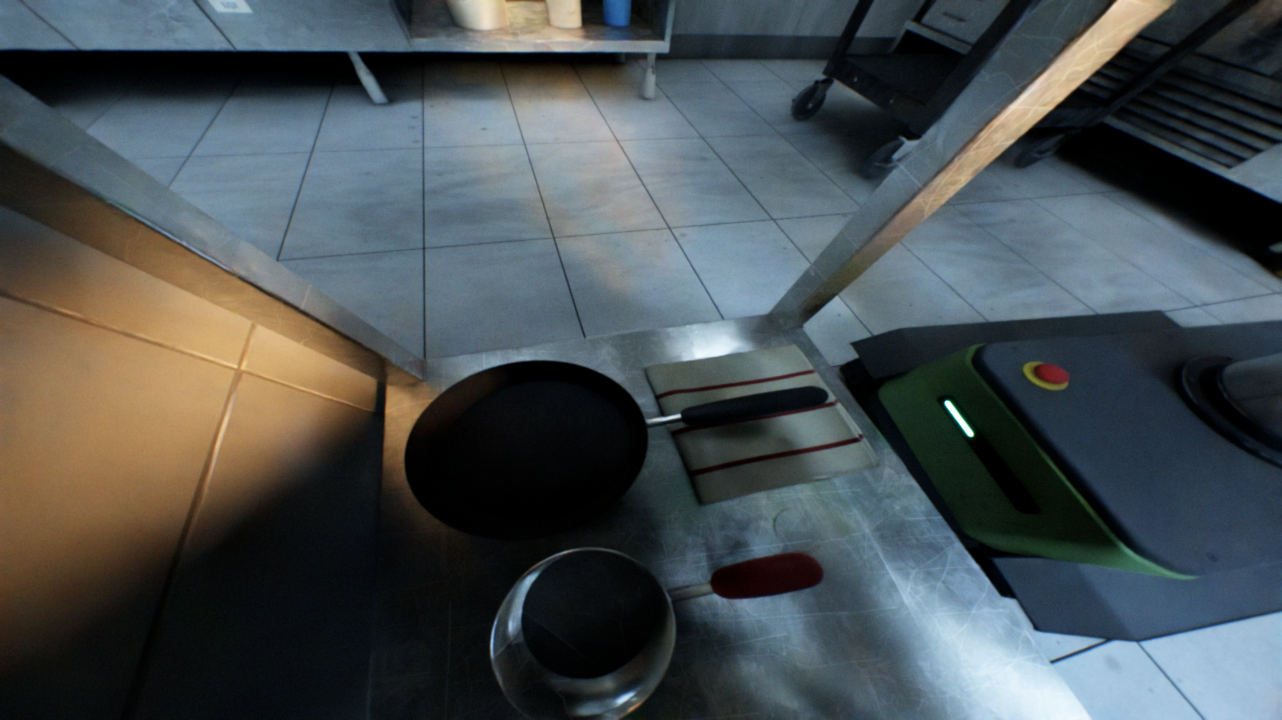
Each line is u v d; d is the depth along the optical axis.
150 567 0.176
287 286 0.226
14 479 0.144
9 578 0.136
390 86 1.172
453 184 0.884
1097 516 0.300
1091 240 0.923
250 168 0.868
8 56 1.114
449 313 0.654
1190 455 0.325
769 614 0.285
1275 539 0.287
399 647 0.260
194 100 1.038
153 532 0.181
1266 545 0.284
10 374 0.150
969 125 0.206
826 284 0.352
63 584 0.148
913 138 0.911
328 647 0.259
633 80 1.332
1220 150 0.894
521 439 0.349
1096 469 0.311
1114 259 0.882
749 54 1.531
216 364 0.237
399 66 1.268
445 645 0.262
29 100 0.128
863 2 0.925
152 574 0.176
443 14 1.088
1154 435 0.335
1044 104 0.191
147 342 0.202
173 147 0.897
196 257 0.177
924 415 0.444
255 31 0.872
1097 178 1.122
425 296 0.674
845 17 1.471
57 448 0.157
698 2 1.329
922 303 0.749
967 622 0.291
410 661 0.256
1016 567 0.369
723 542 0.313
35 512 0.146
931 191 0.244
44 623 0.141
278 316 0.233
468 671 0.255
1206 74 0.883
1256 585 0.344
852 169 1.055
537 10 1.173
